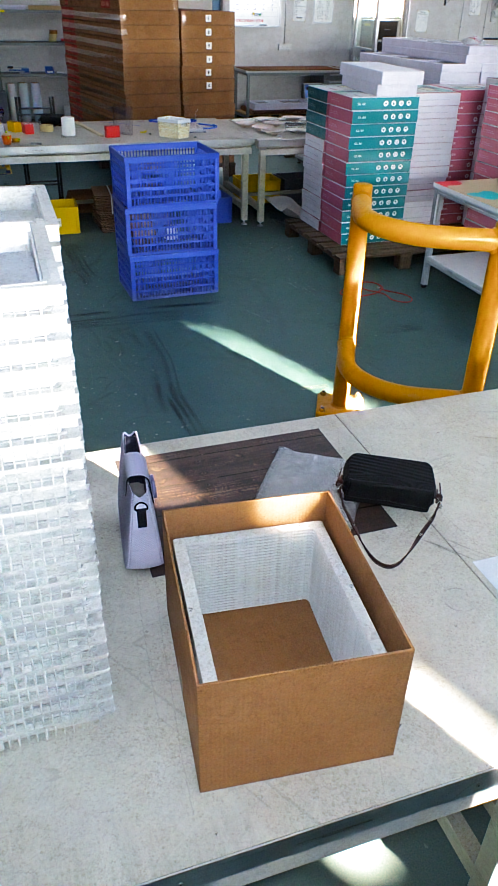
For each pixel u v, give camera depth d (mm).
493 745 1155
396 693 1053
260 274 5260
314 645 1318
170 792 1076
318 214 5761
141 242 4575
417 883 1663
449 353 4153
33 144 5528
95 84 7788
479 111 5634
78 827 1029
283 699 1002
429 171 5542
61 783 1085
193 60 7278
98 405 3551
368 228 2697
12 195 1289
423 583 1471
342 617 1204
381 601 1110
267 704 1000
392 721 1087
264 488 1718
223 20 7244
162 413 3496
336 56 11502
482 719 1196
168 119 5823
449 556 1544
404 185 5392
